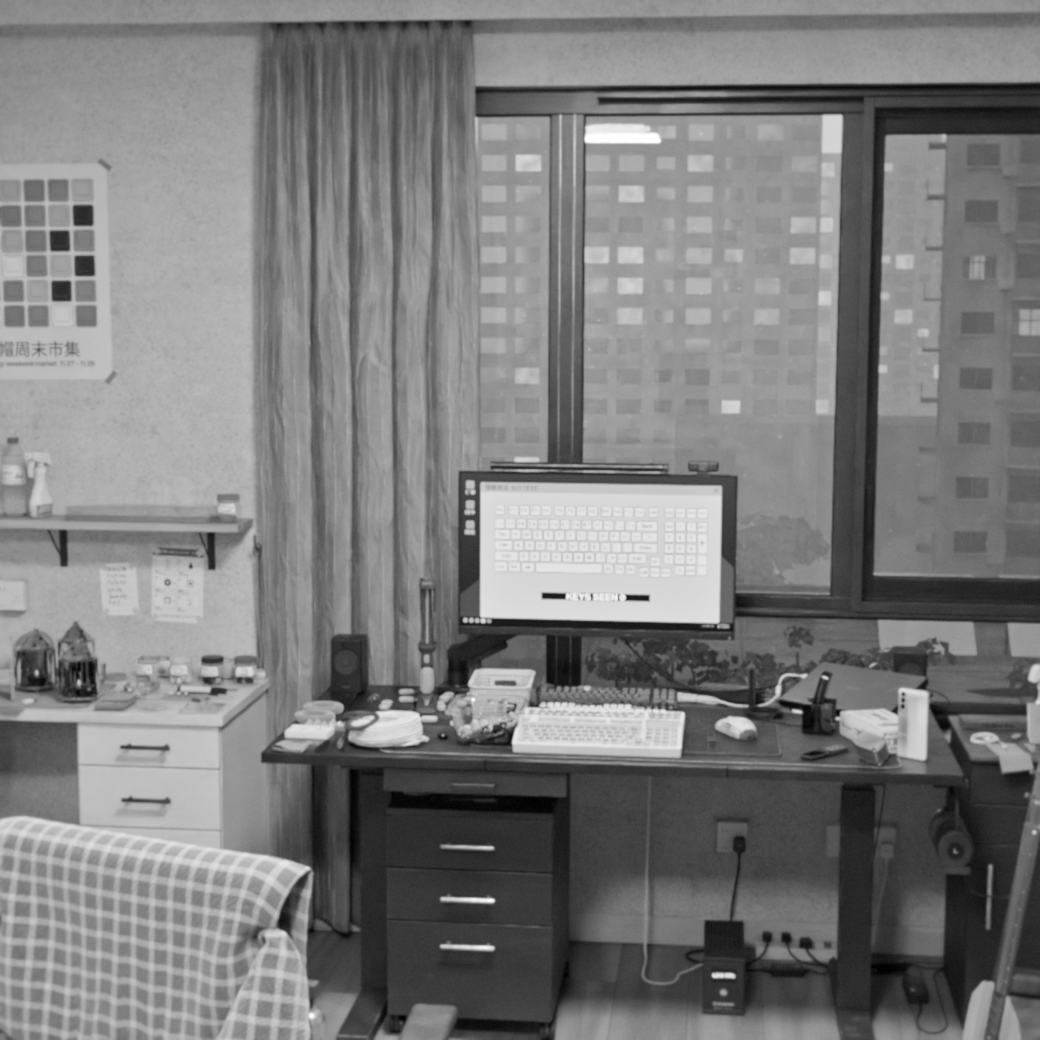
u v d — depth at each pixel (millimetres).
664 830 5126
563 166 5019
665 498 4680
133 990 2537
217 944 2457
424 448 4982
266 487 5098
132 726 4687
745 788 5088
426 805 4419
